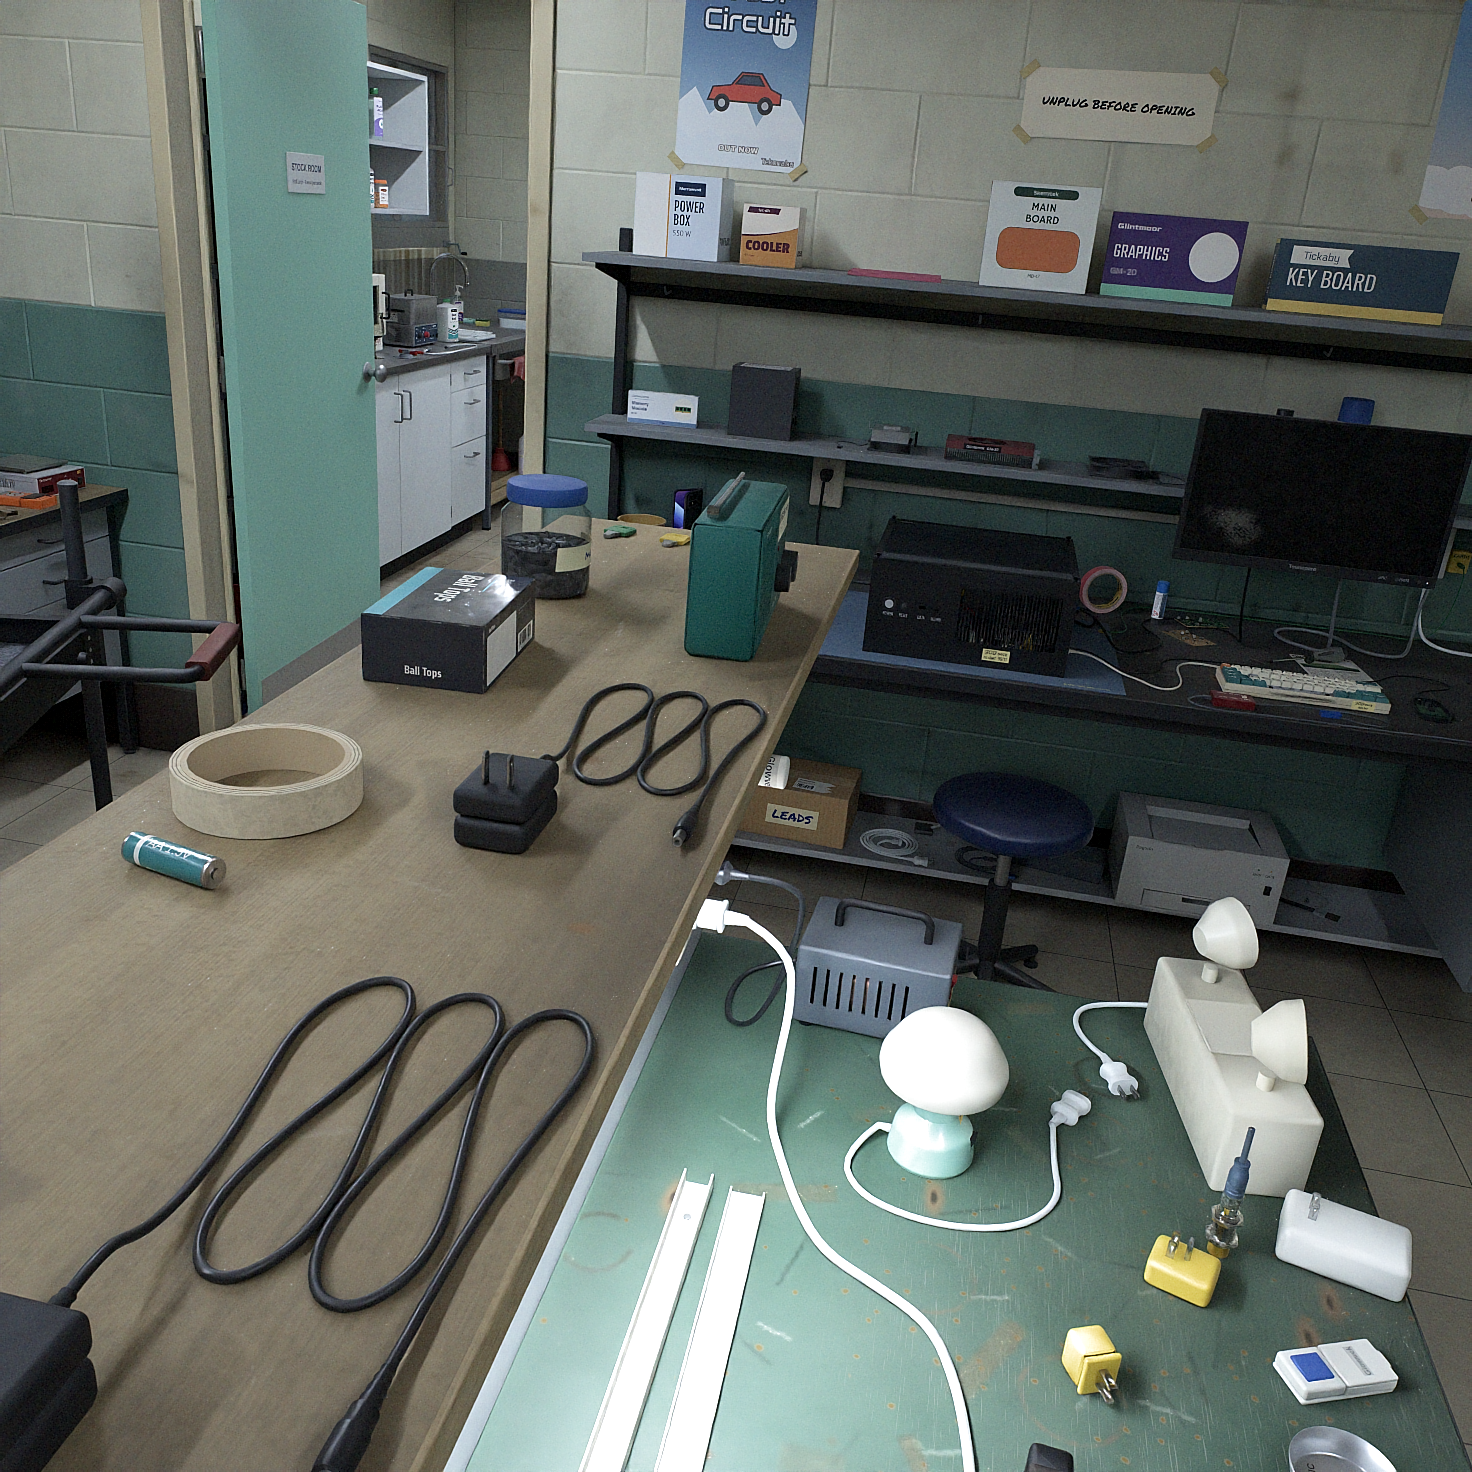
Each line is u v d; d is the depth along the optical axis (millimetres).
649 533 1261
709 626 913
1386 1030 2833
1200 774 3117
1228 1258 1041
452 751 740
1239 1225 1024
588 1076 476
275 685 3804
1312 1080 1275
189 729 3660
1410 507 2483
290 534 3774
